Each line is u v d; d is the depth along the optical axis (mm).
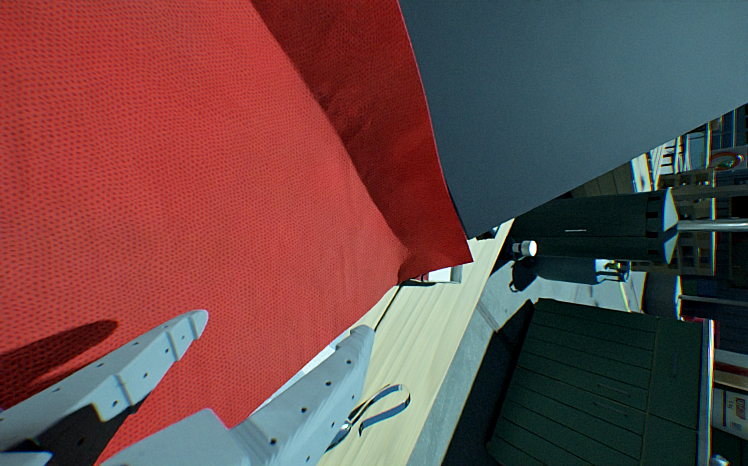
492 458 1868
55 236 128
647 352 1588
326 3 184
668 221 1356
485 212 233
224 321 172
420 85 188
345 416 84
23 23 122
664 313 5307
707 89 206
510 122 207
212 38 167
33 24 124
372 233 243
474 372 1729
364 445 241
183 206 158
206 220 165
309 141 206
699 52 196
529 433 1657
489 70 193
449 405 1574
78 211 133
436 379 301
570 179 226
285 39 191
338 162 221
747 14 189
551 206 1765
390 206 248
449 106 200
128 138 144
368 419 221
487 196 227
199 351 163
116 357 88
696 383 1400
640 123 213
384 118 212
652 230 1366
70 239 131
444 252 249
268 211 188
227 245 172
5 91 119
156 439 52
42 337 126
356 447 236
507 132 209
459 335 327
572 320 1931
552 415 1650
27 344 123
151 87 149
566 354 1817
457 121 204
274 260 190
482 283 357
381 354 253
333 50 195
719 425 1410
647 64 197
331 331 218
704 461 1221
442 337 307
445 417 1551
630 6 184
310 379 82
